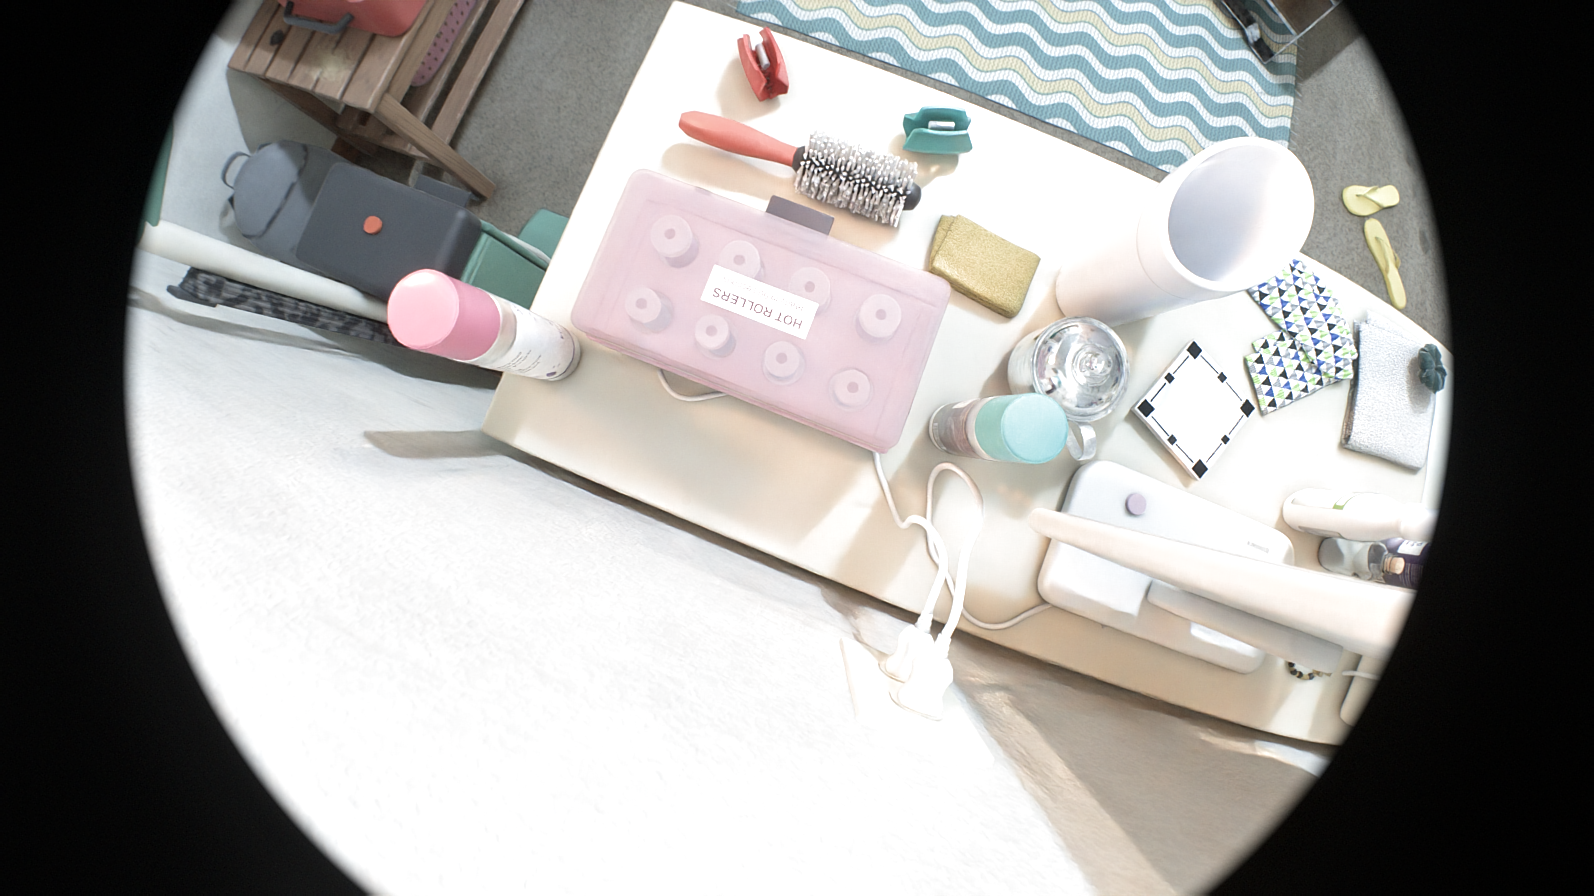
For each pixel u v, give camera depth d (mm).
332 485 311
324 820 111
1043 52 1389
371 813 123
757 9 1404
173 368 347
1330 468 547
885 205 527
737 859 166
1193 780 364
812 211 502
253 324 626
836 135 585
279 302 555
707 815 182
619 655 271
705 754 218
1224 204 474
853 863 182
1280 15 1247
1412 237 1344
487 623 247
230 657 145
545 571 333
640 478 551
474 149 1374
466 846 129
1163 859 238
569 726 200
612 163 583
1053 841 235
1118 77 1382
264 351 531
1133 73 1384
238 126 1029
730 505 548
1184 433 541
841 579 541
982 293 553
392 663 189
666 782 191
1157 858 238
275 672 152
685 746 218
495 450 574
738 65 593
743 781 209
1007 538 544
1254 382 552
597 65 1394
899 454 552
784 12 1402
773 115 587
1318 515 492
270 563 207
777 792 210
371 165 1373
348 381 579
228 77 951
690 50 595
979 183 579
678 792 188
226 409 336
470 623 240
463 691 193
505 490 456
